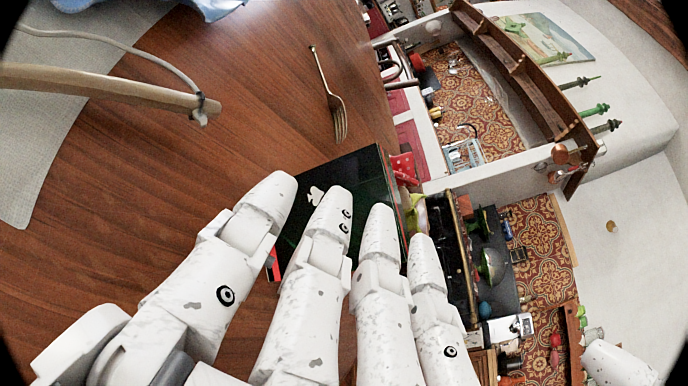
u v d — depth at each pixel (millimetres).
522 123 1972
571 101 1256
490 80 2358
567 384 933
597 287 1117
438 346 51
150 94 83
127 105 89
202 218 119
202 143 131
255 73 194
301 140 234
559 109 1213
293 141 221
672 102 658
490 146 2075
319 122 281
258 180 167
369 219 92
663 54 559
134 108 93
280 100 220
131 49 81
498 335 1134
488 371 970
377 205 99
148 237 89
